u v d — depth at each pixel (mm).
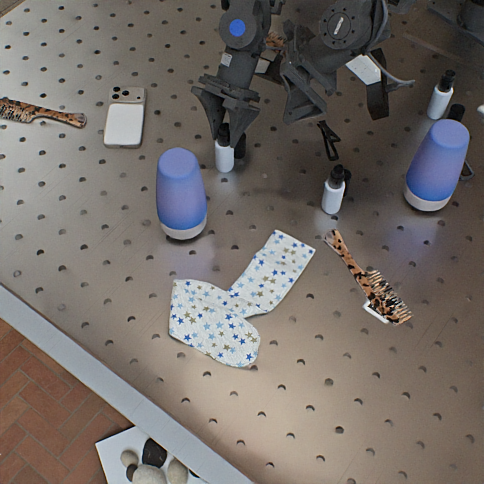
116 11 1443
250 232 1143
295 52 976
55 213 1162
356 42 892
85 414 1731
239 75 1069
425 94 1317
